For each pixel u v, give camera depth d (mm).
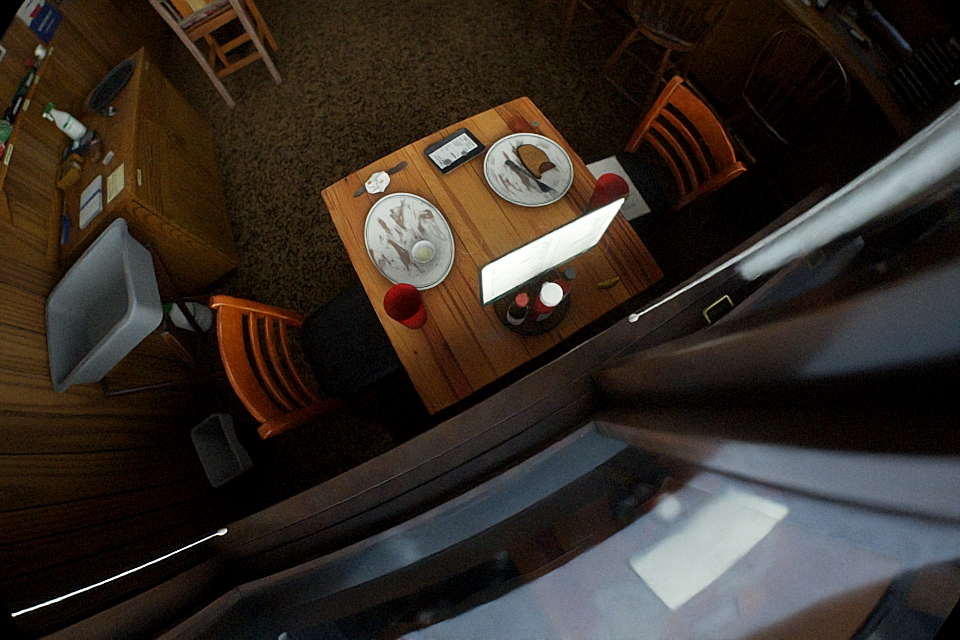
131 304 749
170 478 1120
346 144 1966
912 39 1134
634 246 1006
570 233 624
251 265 1810
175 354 1529
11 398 530
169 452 1190
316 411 1008
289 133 2002
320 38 2220
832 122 851
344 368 1215
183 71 2252
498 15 2232
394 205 1017
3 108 547
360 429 1628
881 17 1286
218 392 1502
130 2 1660
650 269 991
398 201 1018
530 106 1118
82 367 712
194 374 1613
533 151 1051
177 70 2265
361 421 1636
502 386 1667
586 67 2099
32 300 717
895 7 1096
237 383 849
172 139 1323
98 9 1201
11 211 646
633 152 1423
